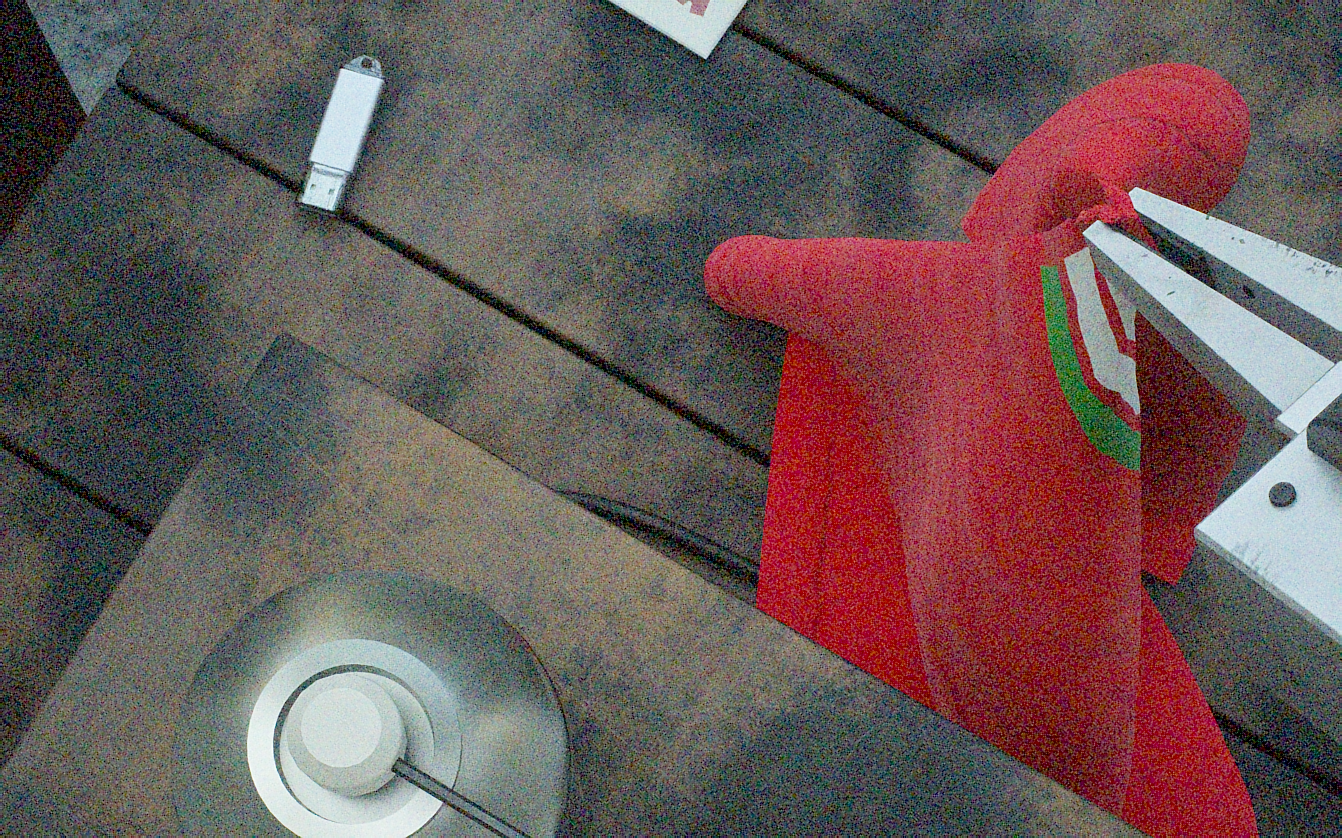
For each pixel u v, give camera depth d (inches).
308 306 45.02
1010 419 34.40
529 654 19.85
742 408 44.61
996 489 35.30
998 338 34.30
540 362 44.79
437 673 19.11
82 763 25.64
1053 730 38.27
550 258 45.17
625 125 45.65
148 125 45.70
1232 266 29.72
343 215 45.54
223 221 45.34
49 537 44.22
